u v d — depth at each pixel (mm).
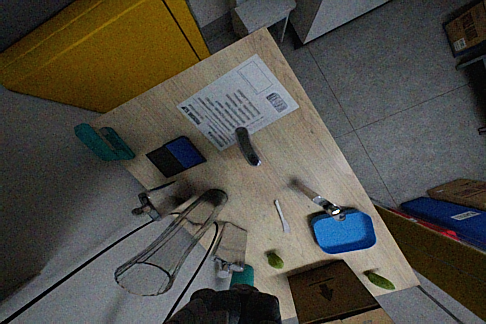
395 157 1113
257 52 240
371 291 368
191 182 305
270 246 341
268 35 233
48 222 174
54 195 194
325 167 287
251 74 247
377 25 903
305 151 280
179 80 254
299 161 286
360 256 341
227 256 233
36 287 142
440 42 916
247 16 713
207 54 304
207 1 733
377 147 1098
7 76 207
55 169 212
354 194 300
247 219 324
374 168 1141
